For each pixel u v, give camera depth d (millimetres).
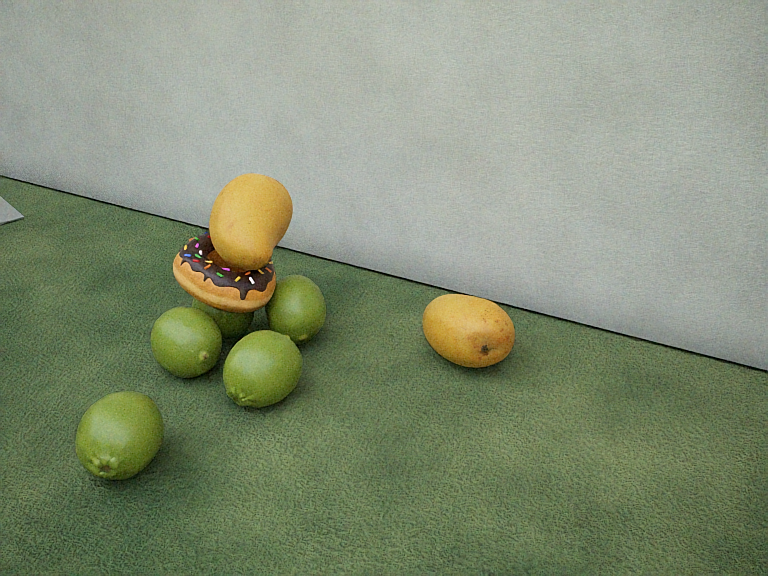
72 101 1049
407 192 800
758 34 569
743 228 629
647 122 638
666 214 660
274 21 808
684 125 623
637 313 711
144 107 973
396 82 756
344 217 861
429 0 702
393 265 849
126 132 1012
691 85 608
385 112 776
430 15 708
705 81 602
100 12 949
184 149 963
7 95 1127
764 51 571
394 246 838
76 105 1047
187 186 987
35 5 1012
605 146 666
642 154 651
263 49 831
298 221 903
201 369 653
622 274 704
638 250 686
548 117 684
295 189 886
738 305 656
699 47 594
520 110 696
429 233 805
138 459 528
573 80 658
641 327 714
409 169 788
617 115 649
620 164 665
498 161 728
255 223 663
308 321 688
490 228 762
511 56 680
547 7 646
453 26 699
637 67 625
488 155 731
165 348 644
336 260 894
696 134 621
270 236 672
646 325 710
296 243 919
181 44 895
